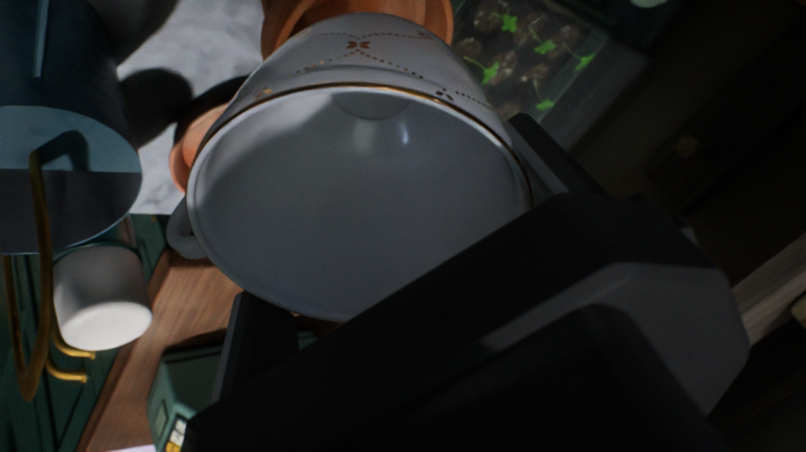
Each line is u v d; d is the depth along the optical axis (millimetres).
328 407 103
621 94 659
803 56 495
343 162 211
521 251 103
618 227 101
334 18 159
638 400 77
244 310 171
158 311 624
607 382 81
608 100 671
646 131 637
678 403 78
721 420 543
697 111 598
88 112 307
